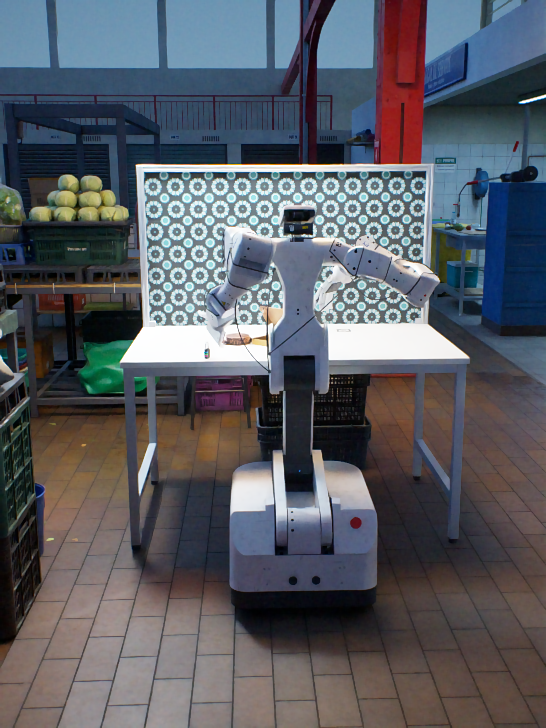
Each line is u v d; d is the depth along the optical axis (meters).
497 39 7.047
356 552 2.849
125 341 5.549
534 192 7.699
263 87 23.814
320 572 2.859
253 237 2.719
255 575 2.854
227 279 2.820
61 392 5.484
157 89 23.729
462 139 13.422
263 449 4.308
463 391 3.343
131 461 3.355
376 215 3.956
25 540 2.961
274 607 2.885
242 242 2.694
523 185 7.681
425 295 3.079
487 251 8.378
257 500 2.969
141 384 5.430
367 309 4.056
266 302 4.029
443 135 13.398
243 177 3.893
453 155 13.467
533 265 7.851
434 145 13.422
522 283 7.885
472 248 9.377
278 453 3.255
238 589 2.871
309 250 3.006
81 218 5.280
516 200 7.710
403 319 4.074
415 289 3.064
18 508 2.876
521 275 7.868
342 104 23.992
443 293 10.532
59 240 5.312
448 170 13.512
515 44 6.581
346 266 2.999
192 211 3.919
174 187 3.891
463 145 13.438
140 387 5.434
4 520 2.694
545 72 9.156
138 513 3.406
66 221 5.244
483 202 13.652
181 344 3.589
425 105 10.245
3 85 23.569
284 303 3.027
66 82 23.606
